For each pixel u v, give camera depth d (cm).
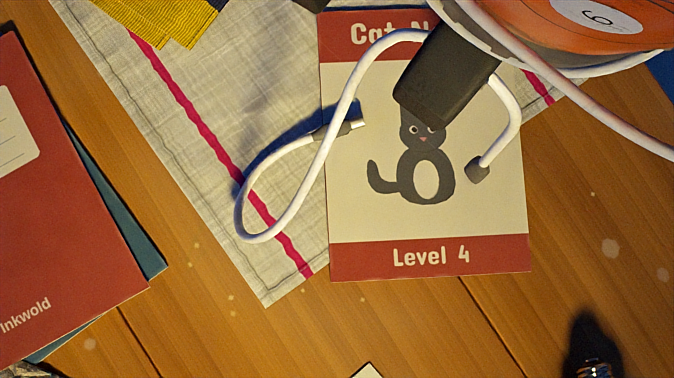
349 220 75.2
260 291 74.3
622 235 76.5
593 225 76.5
